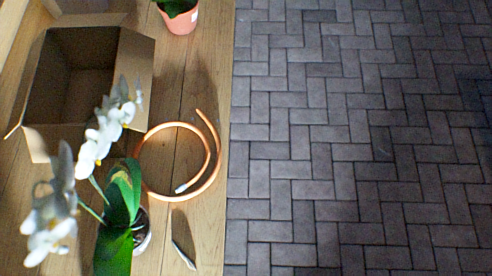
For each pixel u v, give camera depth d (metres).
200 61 1.260
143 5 1.378
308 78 2.332
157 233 1.004
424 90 2.281
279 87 2.304
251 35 2.500
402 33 2.484
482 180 2.020
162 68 1.248
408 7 2.587
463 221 1.921
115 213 0.883
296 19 2.550
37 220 0.478
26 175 1.083
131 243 0.878
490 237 1.884
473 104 2.232
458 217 1.931
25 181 1.075
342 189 2.006
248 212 1.956
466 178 2.025
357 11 2.575
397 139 2.134
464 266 1.823
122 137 1.071
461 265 1.825
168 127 1.148
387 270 1.821
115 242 0.835
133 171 0.943
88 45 1.148
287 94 2.280
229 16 1.348
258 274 1.818
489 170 2.043
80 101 1.189
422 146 2.114
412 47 2.431
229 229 1.918
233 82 2.325
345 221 1.931
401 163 2.068
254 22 2.544
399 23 2.522
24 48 1.294
